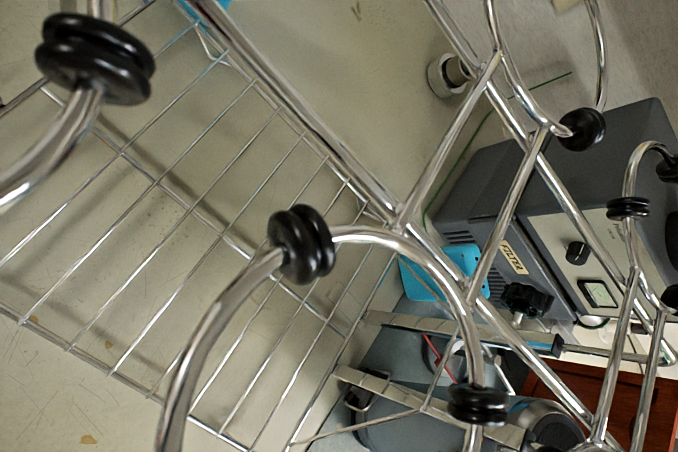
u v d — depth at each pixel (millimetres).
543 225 444
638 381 553
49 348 320
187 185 391
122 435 343
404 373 521
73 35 67
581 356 774
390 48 562
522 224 463
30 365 313
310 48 486
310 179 433
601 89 190
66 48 65
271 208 439
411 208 112
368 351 492
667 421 497
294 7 479
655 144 219
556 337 280
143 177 370
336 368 430
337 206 488
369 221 513
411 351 531
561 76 593
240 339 407
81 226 340
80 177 342
